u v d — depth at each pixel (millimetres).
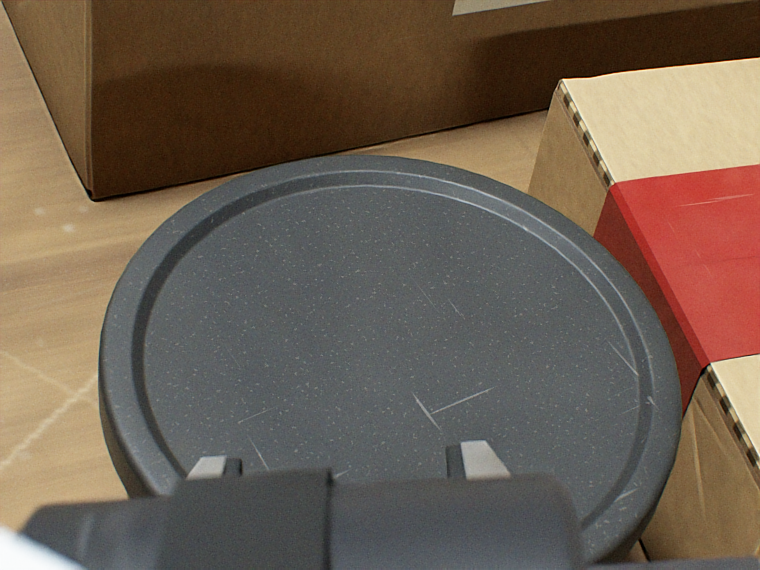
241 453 264
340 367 278
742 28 464
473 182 309
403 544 110
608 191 355
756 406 318
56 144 424
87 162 402
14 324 384
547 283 297
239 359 277
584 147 365
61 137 423
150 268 285
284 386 274
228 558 106
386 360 281
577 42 441
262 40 395
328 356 280
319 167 306
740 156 365
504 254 300
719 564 140
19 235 402
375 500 115
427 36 417
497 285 295
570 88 373
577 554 109
